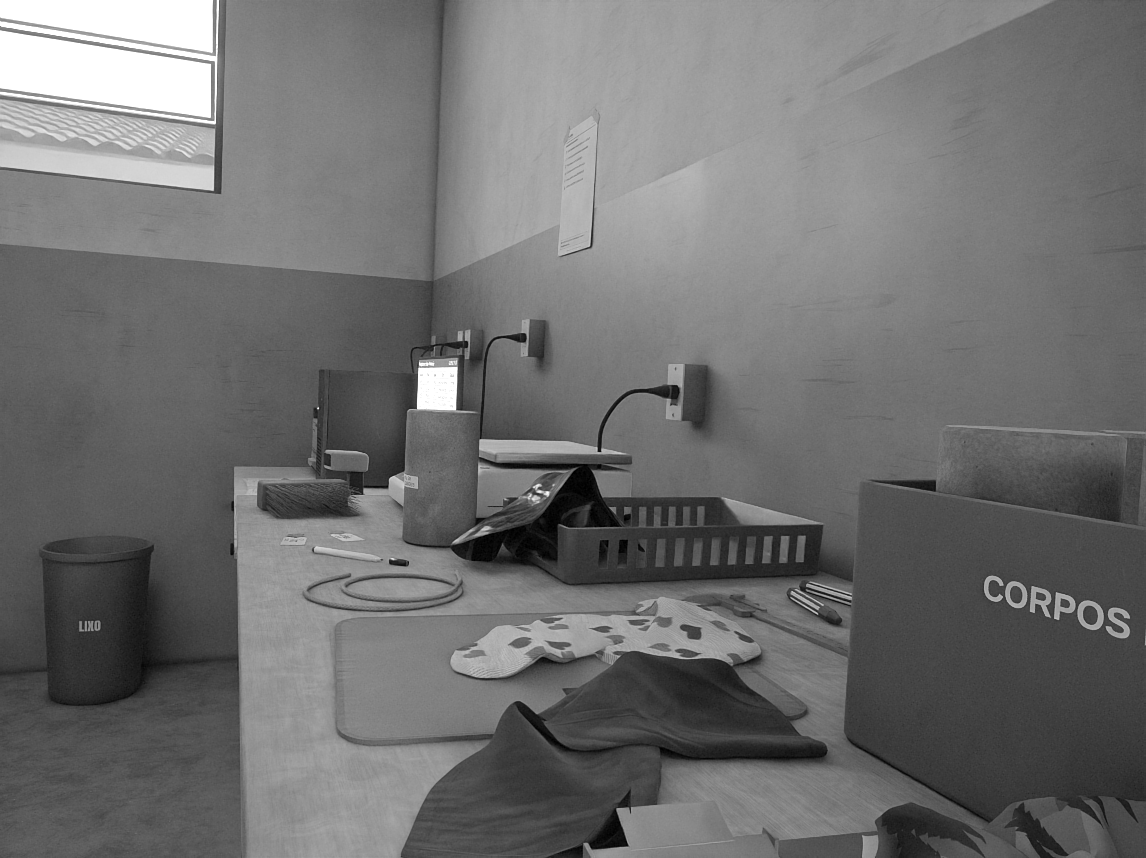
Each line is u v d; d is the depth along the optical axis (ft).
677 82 5.261
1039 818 1.253
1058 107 2.804
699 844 1.312
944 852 1.160
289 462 11.162
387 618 2.628
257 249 10.872
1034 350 2.865
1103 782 1.334
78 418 10.294
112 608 9.358
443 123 11.302
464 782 1.562
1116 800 1.237
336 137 11.120
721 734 1.852
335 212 11.172
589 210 6.502
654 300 5.475
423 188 11.545
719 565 3.435
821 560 3.867
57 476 10.254
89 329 10.277
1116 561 1.324
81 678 9.299
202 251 10.653
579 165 6.724
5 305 9.965
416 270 11.579
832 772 1.714
